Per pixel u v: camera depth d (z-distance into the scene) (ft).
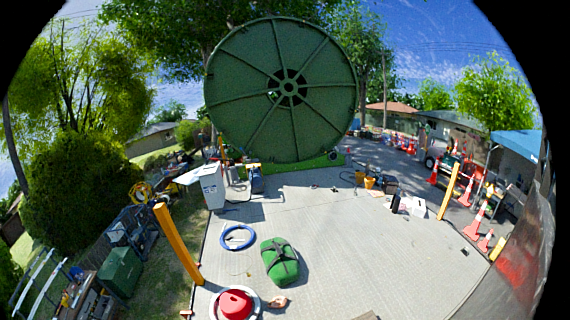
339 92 6.956
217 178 5.279
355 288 2.840
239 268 3.683
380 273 2.985
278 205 5.864
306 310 2.648
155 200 9.989
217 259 3.971
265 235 4.595
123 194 13.111
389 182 5.404
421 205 4.260
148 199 10.274
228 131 7.337
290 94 6.647
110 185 12.475
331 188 6.541
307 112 7.369
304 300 2.834
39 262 6.292
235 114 6.990
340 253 3.698
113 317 4.143
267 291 3.105
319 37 5.363
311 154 8.503
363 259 3.412
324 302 2.726
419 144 16.311
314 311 2.605
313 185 6.805
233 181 7.952
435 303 1.937
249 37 5.150
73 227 7.505
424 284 2.393
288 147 8.158
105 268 5.392
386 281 2.780
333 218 4.879
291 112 7.172
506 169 5.568
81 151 8.436
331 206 5.441
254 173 6.350
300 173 8.225
